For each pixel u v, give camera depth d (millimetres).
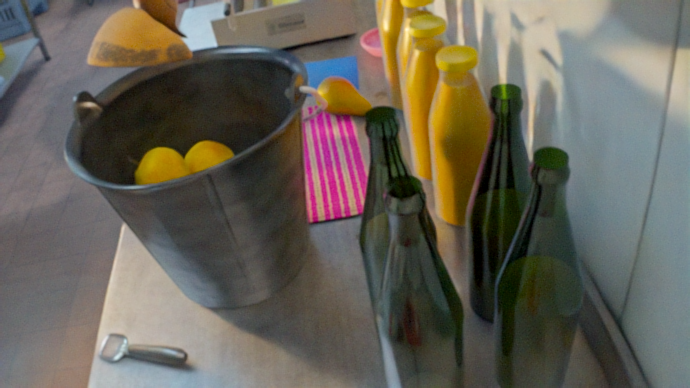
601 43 531
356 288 795
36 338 2024
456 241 832
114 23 611
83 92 730
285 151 676
